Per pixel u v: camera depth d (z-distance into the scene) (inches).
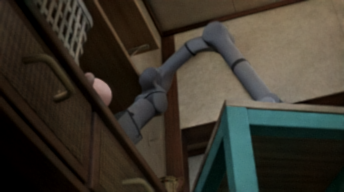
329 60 102.42
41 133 28.42
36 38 30.31
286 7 113.93
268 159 45.82
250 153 37.43
